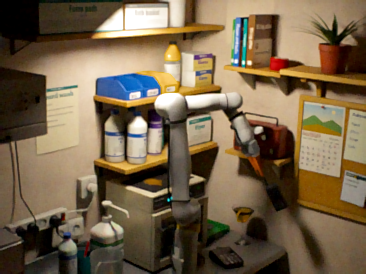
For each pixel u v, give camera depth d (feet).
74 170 8.419
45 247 8.266
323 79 7.769
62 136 8.132
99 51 8.380
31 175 7.866
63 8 7.019
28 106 6.555
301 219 9.102
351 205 8.496
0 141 6.182
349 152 8.370
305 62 8.625
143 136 8.428
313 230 9.000
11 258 6.676
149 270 8.343
